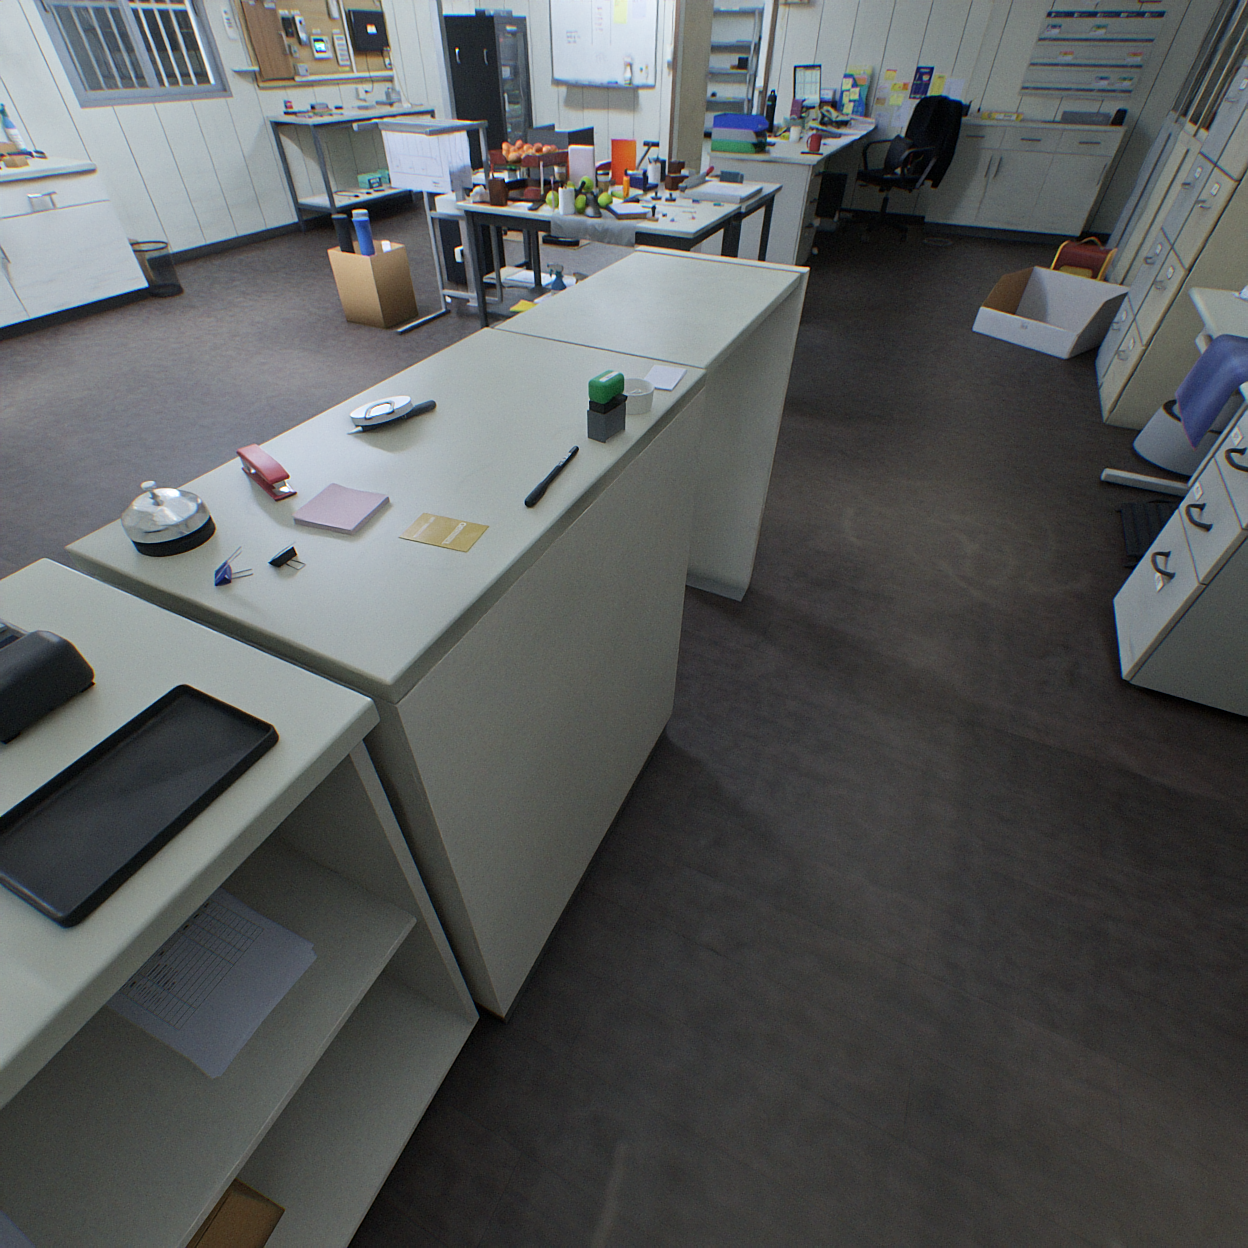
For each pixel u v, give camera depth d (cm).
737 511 202.3
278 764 50.1
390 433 90.8
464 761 73.4
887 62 575.8
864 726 178.0
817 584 223.4
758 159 459.6
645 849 150.7
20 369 351.4
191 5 467.7
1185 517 182.4
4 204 360.4
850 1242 102.5
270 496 78.4
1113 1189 107.6
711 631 205.4
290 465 83.9
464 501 78.1
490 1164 108.9
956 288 481.6
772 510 257.5
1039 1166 109.6
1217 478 171.9
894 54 570.8
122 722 53.0
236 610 63.2
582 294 139.4
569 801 113.5
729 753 170.9
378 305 396.2
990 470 282.7
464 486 80.6
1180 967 133.1
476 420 94.1
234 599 64.4
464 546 71.2
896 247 570.5
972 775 166.7
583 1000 127.2
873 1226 103.9
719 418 185.9
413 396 99.9
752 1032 123.5
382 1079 109.2
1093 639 204.6
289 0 519.2
